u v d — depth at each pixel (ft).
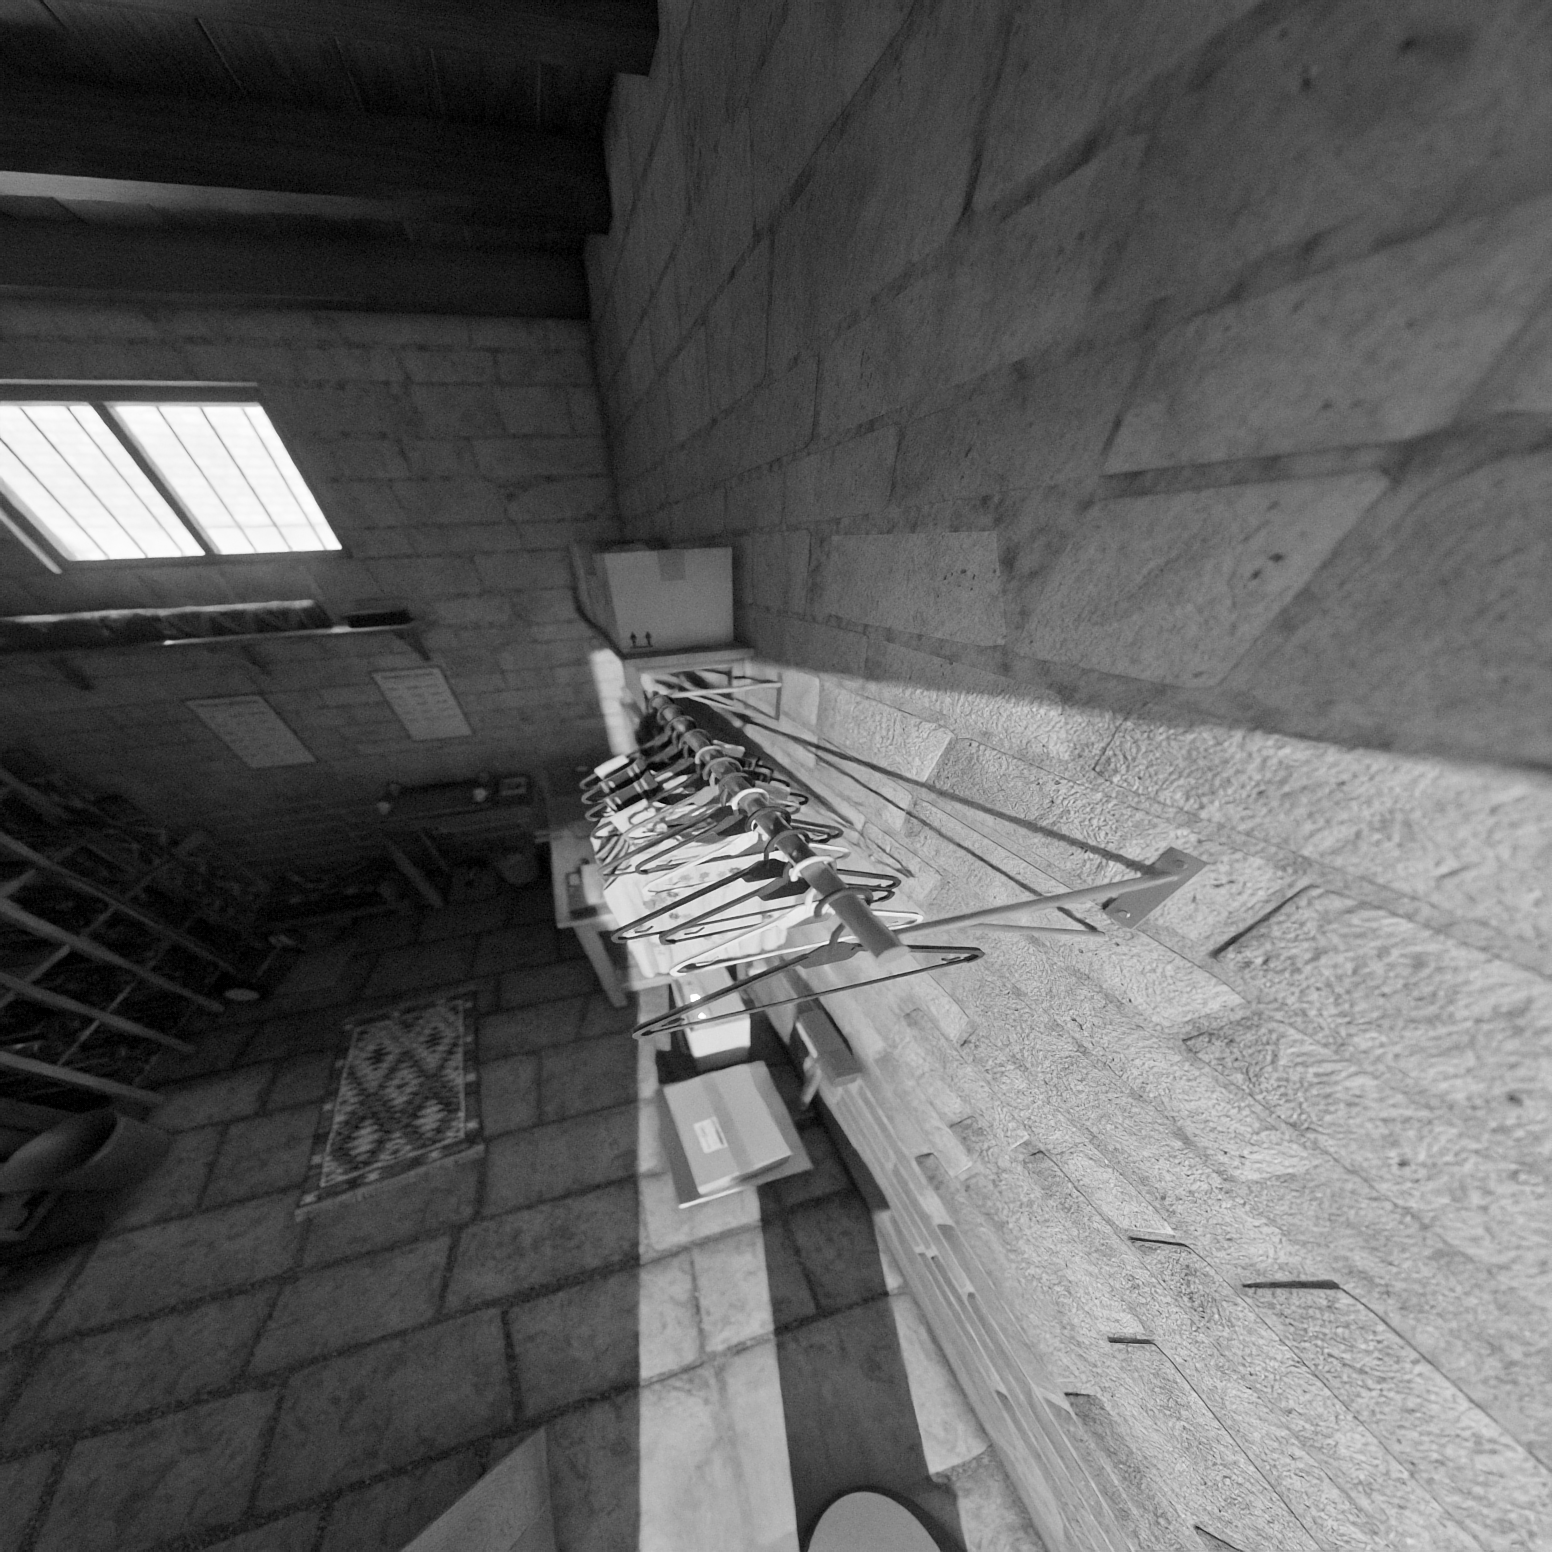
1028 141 1.070
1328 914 0.971
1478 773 0.763
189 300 4.322
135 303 4.326
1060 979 1.669
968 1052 2.330
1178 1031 1.336
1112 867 1.373
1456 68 0.623
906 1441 3.533
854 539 2.033
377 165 3.183
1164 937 1.298
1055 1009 1.729
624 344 4.162
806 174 1.706
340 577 6.150
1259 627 0.946
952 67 1.171
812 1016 4.068
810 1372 3.847
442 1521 2.398
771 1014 6.554
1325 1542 1.358
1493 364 0.656
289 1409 3.801
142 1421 3.787
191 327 4.491
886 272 1.509
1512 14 0.584
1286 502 0.865
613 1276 4.416
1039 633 1.375
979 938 2.010
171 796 7.725
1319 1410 1.266
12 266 3.919
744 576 3.190
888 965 2.854
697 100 2.181
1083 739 1.351
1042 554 1.309
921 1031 2.711
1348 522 0.807
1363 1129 1.018
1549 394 0.629
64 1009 5.390
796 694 2.971
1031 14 1.004
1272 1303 1.301
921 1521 3.212
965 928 1.147
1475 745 0.757
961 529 1.527
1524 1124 0.815
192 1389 3.920
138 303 4.328
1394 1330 1.070
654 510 4.805
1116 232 0.981
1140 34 0.869
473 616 6.855
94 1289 4.494
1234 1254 1.367
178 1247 4.748
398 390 5.093
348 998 7.405
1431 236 0.671
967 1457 3.465
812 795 3.176
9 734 6.554
